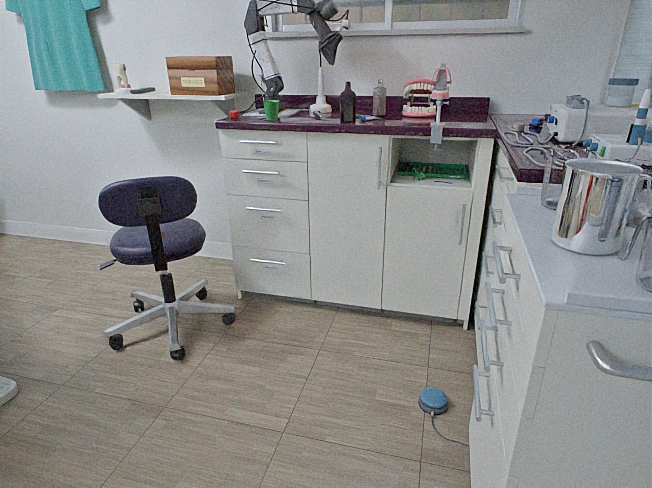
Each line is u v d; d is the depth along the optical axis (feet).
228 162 6.327
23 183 9.421
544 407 2.151
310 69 6.920
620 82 4.220
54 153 8.888
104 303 7.233
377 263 6.336
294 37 6.794
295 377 5.542
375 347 6.086
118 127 8.255
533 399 2.155
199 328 6.549
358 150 5.760
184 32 7.216
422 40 6.348
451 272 6.091
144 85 7.777
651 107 5.477
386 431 4.741
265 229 6.605
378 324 6.597
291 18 6.881
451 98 6.444
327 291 6.750
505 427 2.564
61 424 4.876
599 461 2.190
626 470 2.169
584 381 2.040
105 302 7.261
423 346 6.096
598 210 2.241
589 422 2.118
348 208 6.119
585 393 2.063
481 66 6.281
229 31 7.018
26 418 4.962
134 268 8.400
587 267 2.226
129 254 5.473
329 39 5.997
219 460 4.425
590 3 5.674
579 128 4.125
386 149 5.659
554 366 2.050
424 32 6.243
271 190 6.322
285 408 5.061
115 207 5.013
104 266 5.953
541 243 2.507
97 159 8.668
